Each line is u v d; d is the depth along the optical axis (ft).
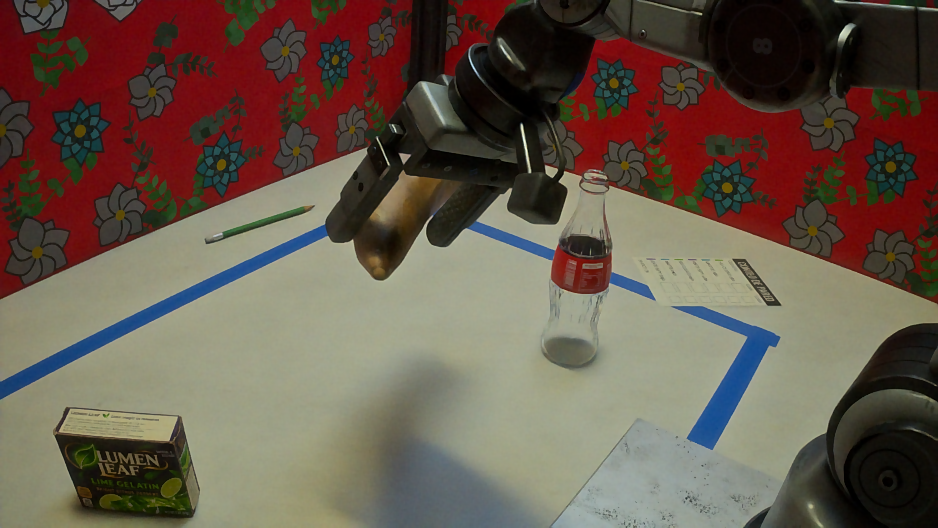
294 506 1.537
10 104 1.941
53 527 1.371
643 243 2.806
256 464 1.638
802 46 0.755
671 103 2.972
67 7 1.990
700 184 3.031
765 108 0.820
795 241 2.857
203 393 1.841
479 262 2.579
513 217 2.926
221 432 1.720
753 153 2.834
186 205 2.713
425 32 3.431
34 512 1.396
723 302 2.445
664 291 2.483
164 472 1.391
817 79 0.758
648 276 2.569
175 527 1.436
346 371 1.982
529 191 1.037
